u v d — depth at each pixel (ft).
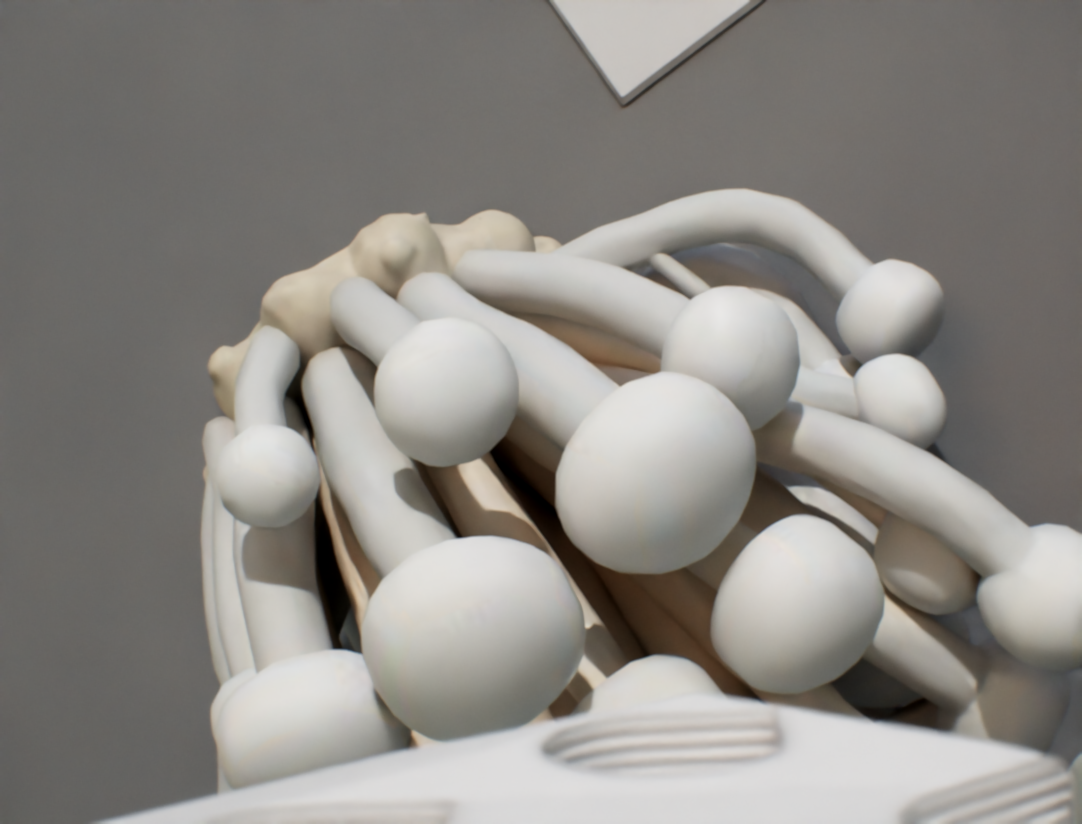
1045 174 0.665
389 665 0.485
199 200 0.779
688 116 0.712
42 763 0.776
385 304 0.555
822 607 0.508
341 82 0.763
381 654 0.486
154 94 0.792
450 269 0.613
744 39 0.708
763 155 0.700
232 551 0.590
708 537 0.505
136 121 0.794
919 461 0.532
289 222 0.763
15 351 0.802
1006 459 0.659
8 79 0.820
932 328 0.610
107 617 0.772
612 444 0.492
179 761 0.754
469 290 0.608
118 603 0.771
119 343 0.784
